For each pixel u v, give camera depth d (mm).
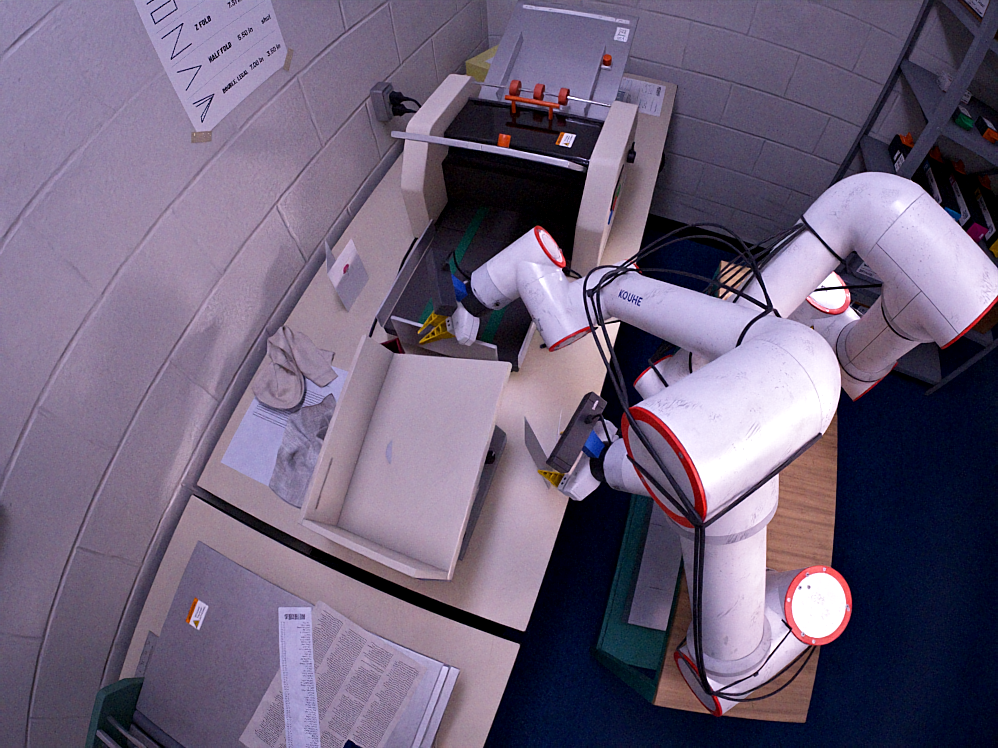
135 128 555
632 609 1322
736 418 348
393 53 1150
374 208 1249
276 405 953
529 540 854
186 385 841
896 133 1370
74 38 379
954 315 380
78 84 424
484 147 763
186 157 677
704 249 2271
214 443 963
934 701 1235
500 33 1655
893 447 1768
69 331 550
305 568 827
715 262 2232
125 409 698
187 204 718
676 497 381
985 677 1224
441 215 1146
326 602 799
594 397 696
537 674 1448
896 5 980
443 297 726
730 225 2121
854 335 678
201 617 669
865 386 746
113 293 619
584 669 1452
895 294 459
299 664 643
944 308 388
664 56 1531
